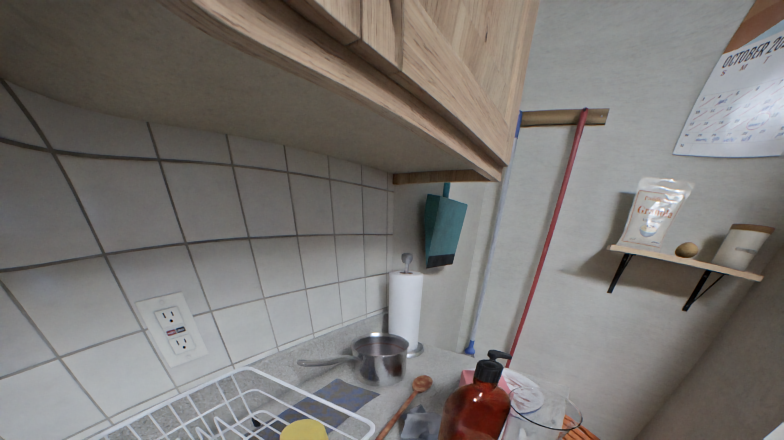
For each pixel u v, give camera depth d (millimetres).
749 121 575
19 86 175
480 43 247
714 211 714
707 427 780
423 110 249
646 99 660
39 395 259
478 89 282
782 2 499
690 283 862
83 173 219
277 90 209
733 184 652
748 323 722
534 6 301
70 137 201
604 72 675
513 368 1506
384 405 567
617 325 1093
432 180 570
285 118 276
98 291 276
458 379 675
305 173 436
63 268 239
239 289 432
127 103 198
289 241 471
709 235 755
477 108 299
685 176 711
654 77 624
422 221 805
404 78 196
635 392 1189
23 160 186
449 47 212
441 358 776
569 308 1174
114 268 280
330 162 465
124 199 258
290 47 131
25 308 224
